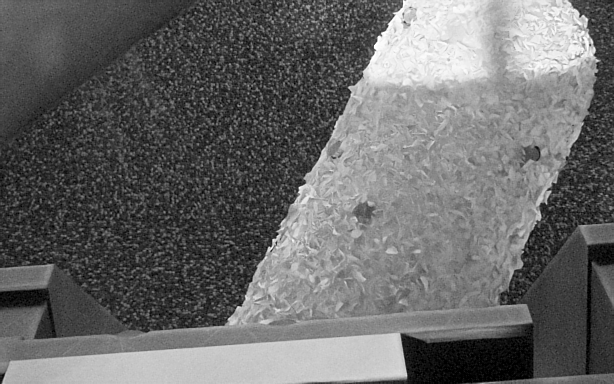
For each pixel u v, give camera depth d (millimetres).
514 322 130
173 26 1554
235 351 129
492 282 234
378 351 127
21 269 153
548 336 179
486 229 233
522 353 131
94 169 1450
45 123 1472
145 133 1479
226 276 1402
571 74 244
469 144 236
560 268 166
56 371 128
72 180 1440
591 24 1617
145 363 128
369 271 228
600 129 1542
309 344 129
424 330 130
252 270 1409
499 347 131
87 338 134
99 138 1470
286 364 126
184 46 1541
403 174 234
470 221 232
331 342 129
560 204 1487
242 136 1489
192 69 1527
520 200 236
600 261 148
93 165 1452
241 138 1488
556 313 171
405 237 229
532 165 238
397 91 241
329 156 243
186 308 1380
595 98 1563
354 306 225
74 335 162
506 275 235
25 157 1449
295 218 241
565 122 243
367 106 244
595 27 1615
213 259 1411
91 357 130
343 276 228
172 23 1556
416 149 234
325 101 1523
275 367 126
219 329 133
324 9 1588
